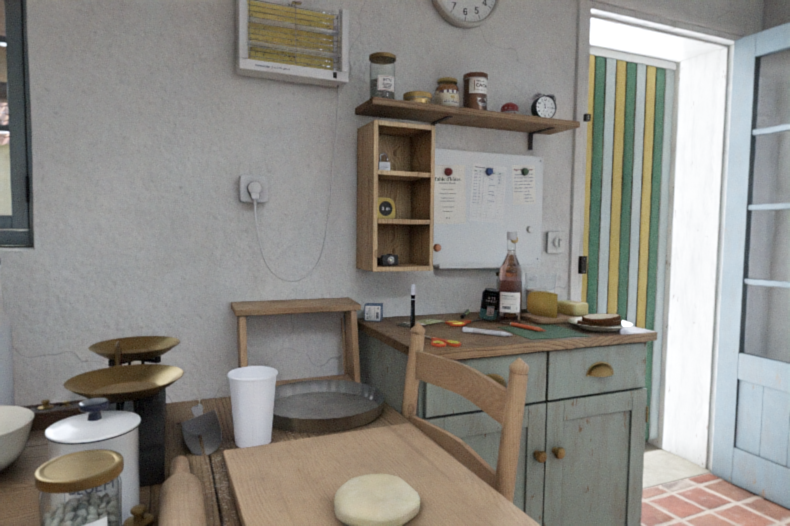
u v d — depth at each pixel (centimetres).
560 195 211.1
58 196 144.0
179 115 154.6
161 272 155.3
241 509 71.0
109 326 150.9
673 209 277.6
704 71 260.6
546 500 150.6
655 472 257.8
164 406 99.6
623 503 163.8
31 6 138.9
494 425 141.9
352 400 123.4
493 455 143.3
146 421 92.0
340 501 68.0
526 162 201.6
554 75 206.1
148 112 151.3
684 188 271.6
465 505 72.9
